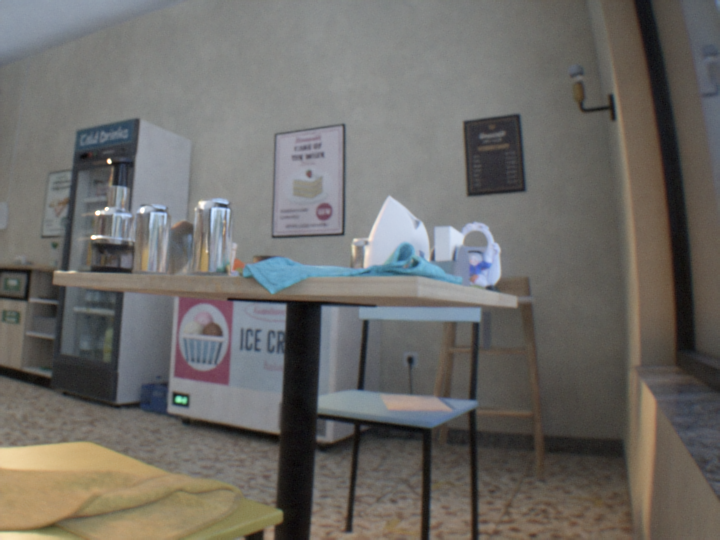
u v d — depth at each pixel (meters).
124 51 5.285
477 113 3.224
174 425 3.202
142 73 5.059
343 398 1.530
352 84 3.780
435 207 3.254
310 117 3.919
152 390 3.601
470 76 3.298
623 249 2.145
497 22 3.261
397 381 3.136
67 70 5.765
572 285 2.699
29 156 5.814
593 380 2.521
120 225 1.063
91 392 3.655
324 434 2.645
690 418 0.619
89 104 5.410
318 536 1.595
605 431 2.420
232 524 0.563
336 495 2.009
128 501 0.583
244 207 4.073
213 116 4.446
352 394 1.614
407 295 0.658
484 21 3.313
